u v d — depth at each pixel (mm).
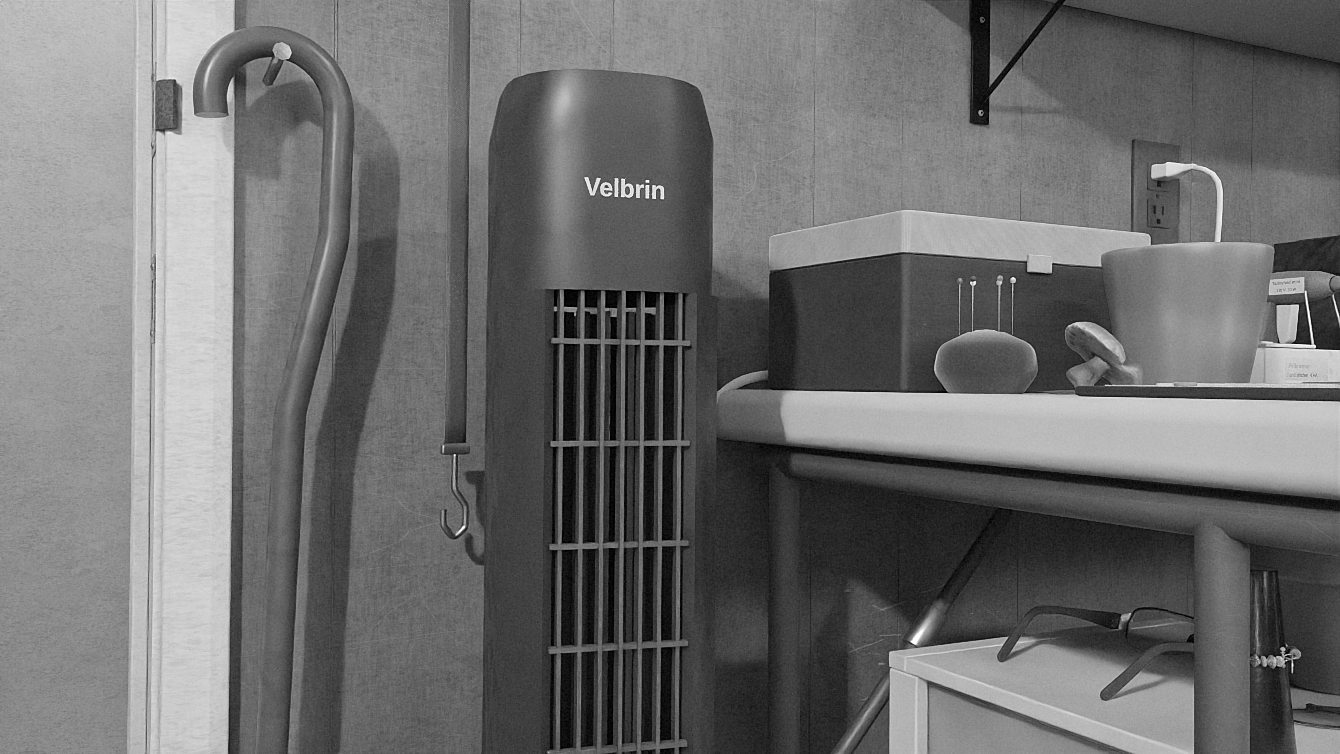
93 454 1903
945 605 947
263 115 806
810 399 825
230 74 753
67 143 1884
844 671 1043
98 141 1905
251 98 803
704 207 699
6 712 1848
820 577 1030
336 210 781
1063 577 1171
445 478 868
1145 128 1224
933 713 1092
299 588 819
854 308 826
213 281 779
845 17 1041
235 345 798
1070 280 854
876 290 804
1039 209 1153
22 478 1856
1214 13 1189
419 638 860
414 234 857
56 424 1878
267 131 808
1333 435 484
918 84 1080
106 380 1911
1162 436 558
